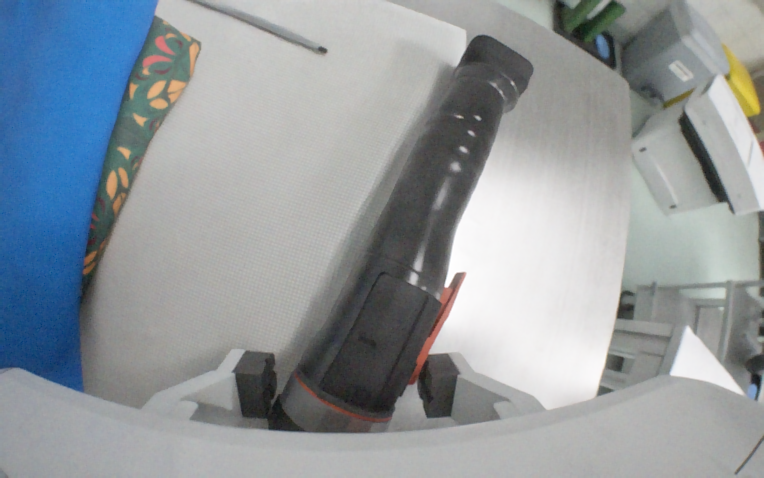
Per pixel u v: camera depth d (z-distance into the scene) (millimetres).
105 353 90
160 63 94
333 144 123
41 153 58
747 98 1018
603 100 164
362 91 130
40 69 55
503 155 139
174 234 105
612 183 152
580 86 161
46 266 62
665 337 250
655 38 1221
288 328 108
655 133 1208
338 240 117
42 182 59
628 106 169
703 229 1464
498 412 65
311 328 109
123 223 101
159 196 106
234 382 75
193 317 101
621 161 157
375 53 135
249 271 109
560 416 52
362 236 119
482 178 135
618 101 168
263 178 116
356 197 121
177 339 99
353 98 129
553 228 138
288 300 109
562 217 140
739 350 629
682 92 1311
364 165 124
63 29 56
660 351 243
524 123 146
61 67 58
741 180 858
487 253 129
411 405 112
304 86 126
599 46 1484
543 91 153
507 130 143
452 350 119
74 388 68
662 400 50
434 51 142
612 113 163
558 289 133
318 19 133
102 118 74
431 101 135
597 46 1493
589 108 159
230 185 113
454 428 52
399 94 133
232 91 119
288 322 108
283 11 131
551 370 126
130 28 73
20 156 54
